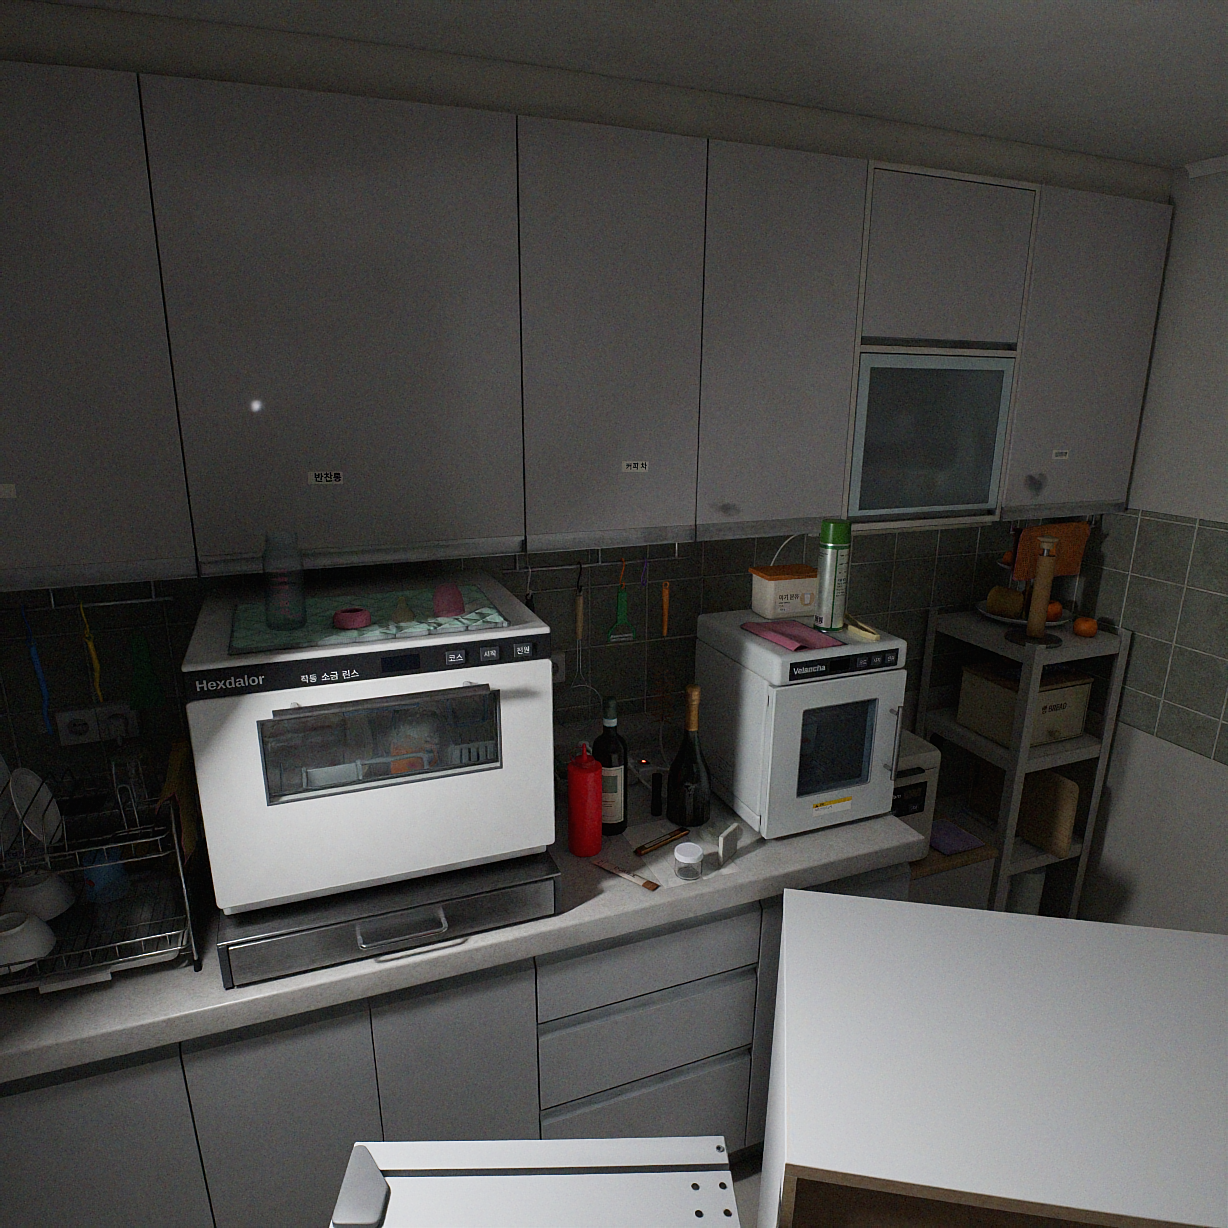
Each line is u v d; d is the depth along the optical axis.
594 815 1.652
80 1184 1.271
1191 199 2.020
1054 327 1.993
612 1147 1.034
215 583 1.761
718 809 1.867
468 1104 1.513
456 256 1.454
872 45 1.343
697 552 2.181
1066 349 2.026
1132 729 2.323
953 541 2.503
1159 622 2.218
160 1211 1.336
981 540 2.544
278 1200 1.415
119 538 1.372
